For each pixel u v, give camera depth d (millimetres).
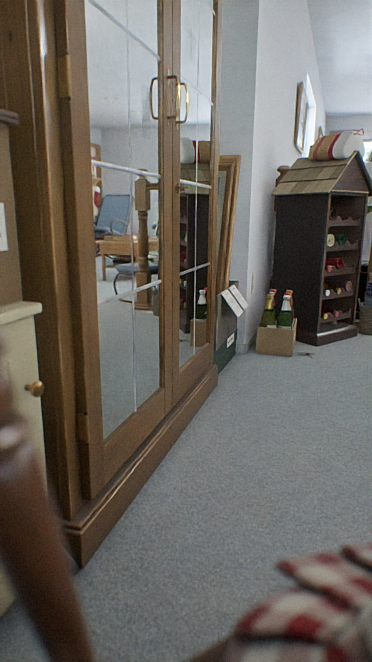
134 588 883
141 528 1050
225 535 1030
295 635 239
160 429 1322
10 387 181
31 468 185
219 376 2034
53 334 826
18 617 817
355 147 2343
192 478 1250
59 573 198
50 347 837
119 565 940
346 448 1418
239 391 1865
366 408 1713
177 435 1456
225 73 2071
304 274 2518
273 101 2541
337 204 2668
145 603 849
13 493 179
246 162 2134
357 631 240
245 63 2033
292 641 242
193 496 1171
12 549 184
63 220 802
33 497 186
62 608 201
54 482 914
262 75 2170
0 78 749
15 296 762
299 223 2496
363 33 4290
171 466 1308
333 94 6483
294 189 2460
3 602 767
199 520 1080
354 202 2576
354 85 6021
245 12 1984
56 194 775
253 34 1995
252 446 1425
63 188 793
